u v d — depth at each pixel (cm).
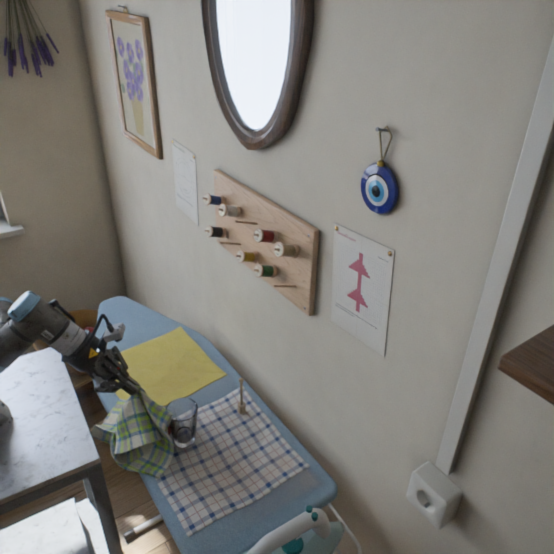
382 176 76.4
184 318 177.4
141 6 133.4
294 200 99.7
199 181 134.3
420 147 70.2
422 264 76.1
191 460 114.4
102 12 158.8
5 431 116.7
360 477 108.8
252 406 128.9
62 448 113.6
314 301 104.1
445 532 89.8
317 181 91.8
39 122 185.2
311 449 124.3
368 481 106.5
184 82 125.1
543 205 57.9
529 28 53.7
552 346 50.7
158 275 188.4
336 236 91.5
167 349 147.5
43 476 107.3
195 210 141.7
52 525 156.9
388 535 106.0
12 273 203.8
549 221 57.9
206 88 116.6
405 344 84.5
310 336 109.4
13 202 192.2
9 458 111.0
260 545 85.7
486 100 60.1
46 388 129.6
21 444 114.3
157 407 108.2
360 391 99.5
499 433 73.0
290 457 115.6
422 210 73.1
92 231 215.5
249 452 116.6
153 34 132.1
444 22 61.7
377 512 107.0
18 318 94.6
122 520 192.8
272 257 110.4
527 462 70.3
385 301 85.4
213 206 131.5
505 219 60.7
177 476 110.8
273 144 100.2
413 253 77.0
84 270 221.3
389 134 74.2
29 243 202.4
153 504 198.8
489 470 76.7
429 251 74.2
